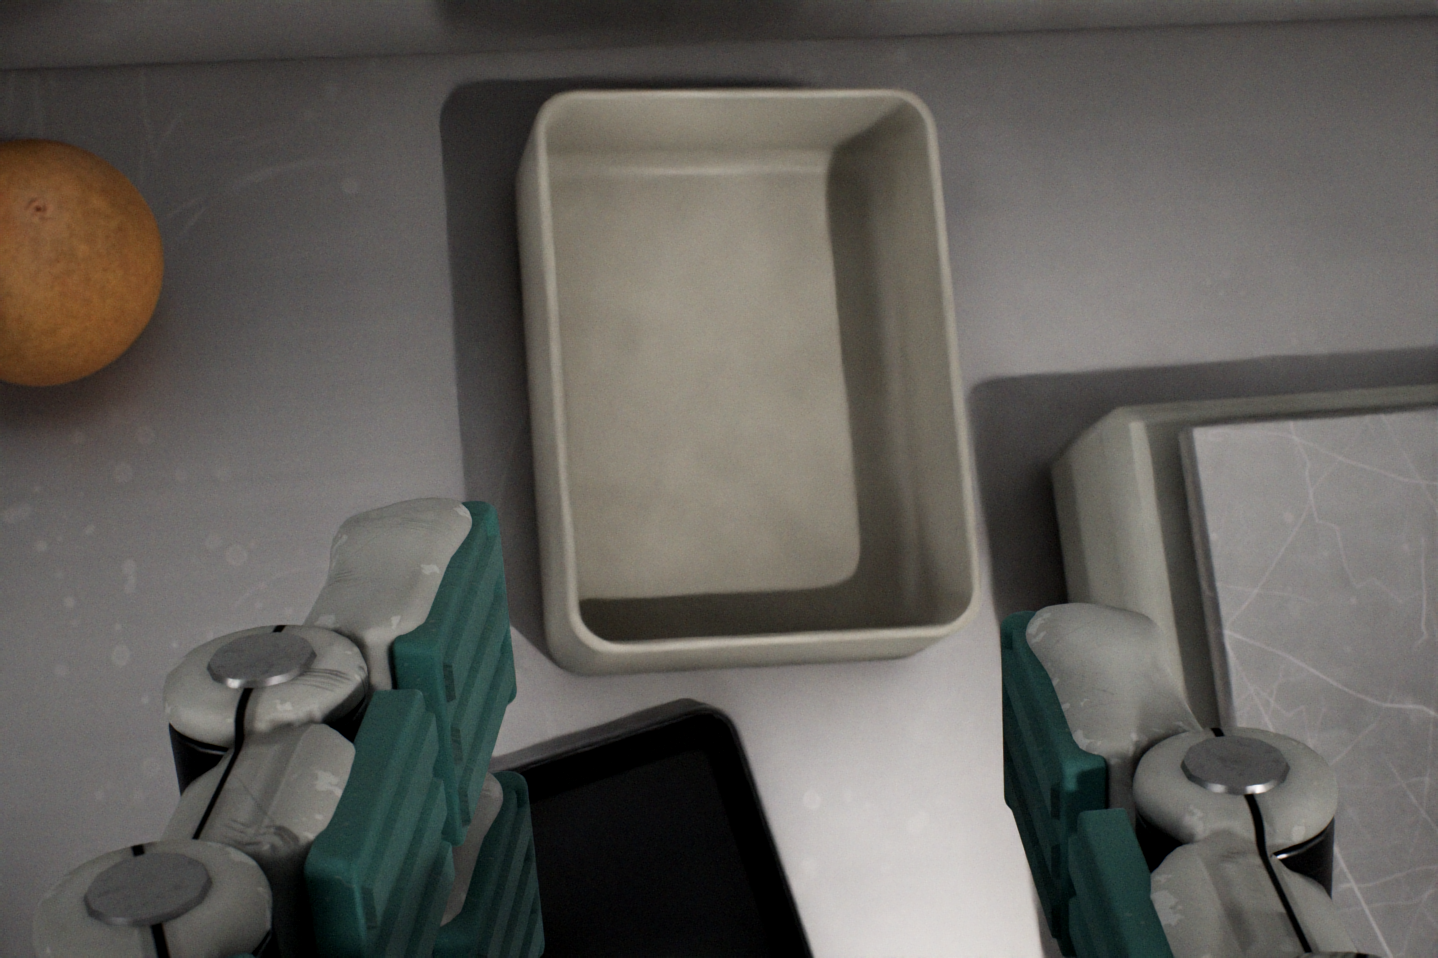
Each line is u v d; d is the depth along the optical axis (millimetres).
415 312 705
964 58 752
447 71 720
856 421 720
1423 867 649
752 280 722
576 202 717
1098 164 753
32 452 677
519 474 701
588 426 705
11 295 615
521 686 690
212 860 162
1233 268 755
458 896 205
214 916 157
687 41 732
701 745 687
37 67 695
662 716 688
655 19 712
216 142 703
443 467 697
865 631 659
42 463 677
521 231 701
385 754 175
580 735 690
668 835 681
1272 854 183
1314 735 650
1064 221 748
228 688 183
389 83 716
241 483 686
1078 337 741
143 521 679
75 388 682
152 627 674
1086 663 205
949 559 685
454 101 719
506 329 709
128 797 664
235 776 175
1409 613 662
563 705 691
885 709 708
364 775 173
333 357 698
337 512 689
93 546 675
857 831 700
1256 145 765
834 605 708
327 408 695
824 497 714
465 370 704
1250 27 772
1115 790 195
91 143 696
